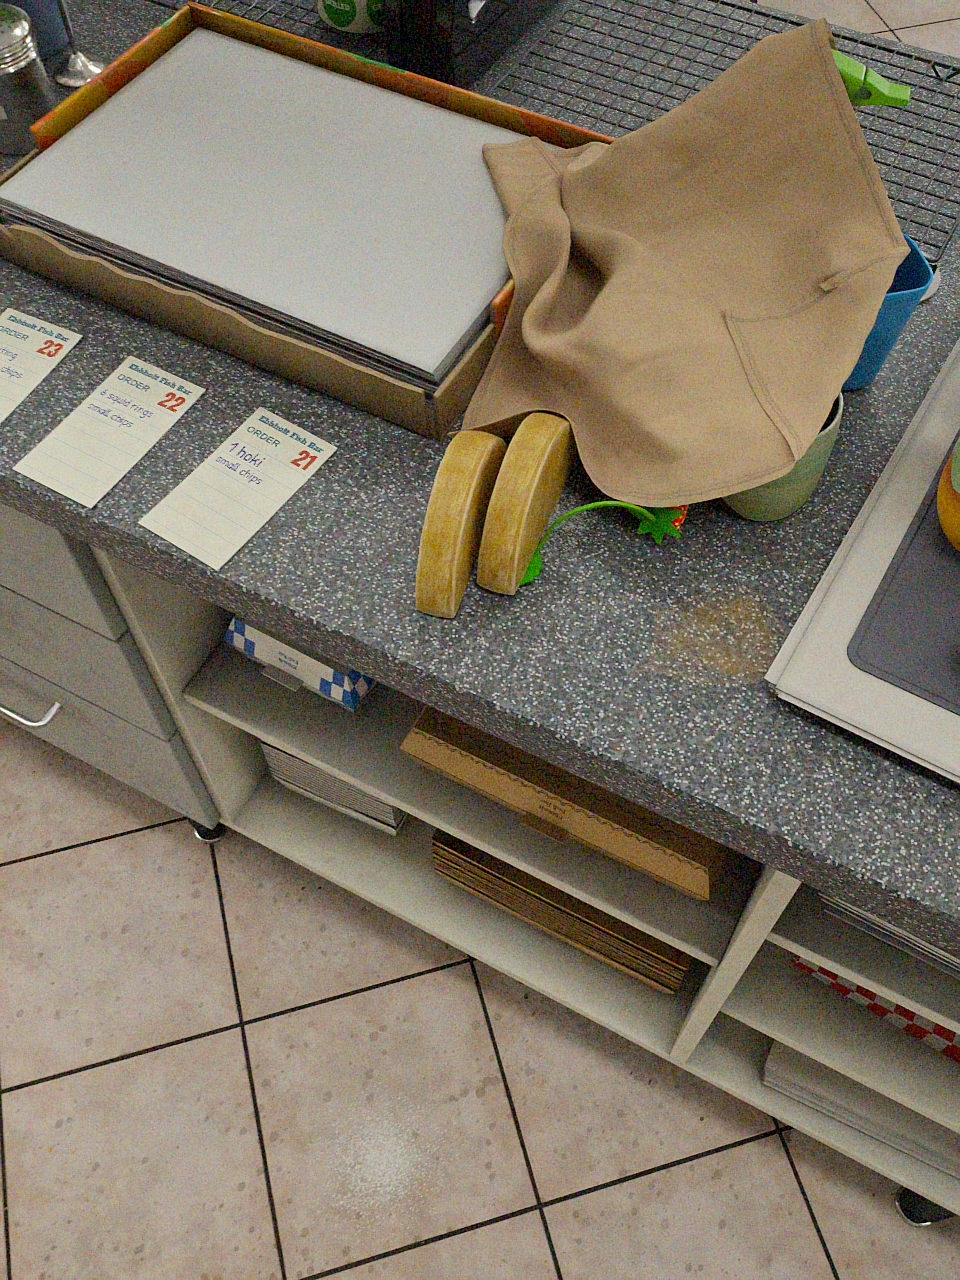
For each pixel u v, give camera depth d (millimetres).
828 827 665
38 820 1620
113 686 1108
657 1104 1411
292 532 784
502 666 725
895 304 771
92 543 825
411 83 969
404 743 1029
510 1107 1412
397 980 1496
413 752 1030
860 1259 1319
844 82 754
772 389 741
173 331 890
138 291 849
